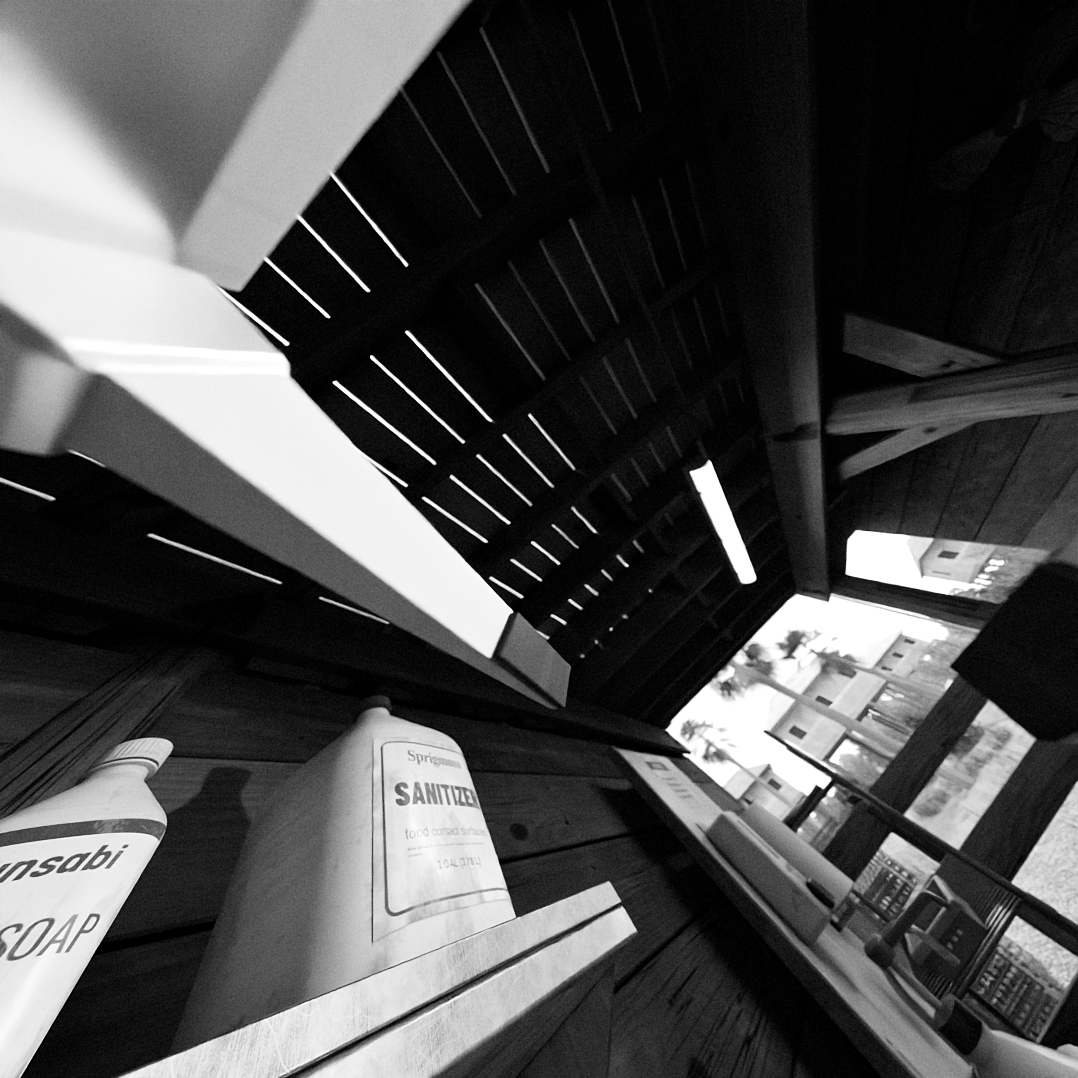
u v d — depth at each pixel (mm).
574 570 1333
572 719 1244
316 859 172
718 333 1335
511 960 139
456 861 189
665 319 1183
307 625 706
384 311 631
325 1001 97
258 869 184
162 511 667
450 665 995
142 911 244
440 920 155
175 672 430
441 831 201
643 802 999
